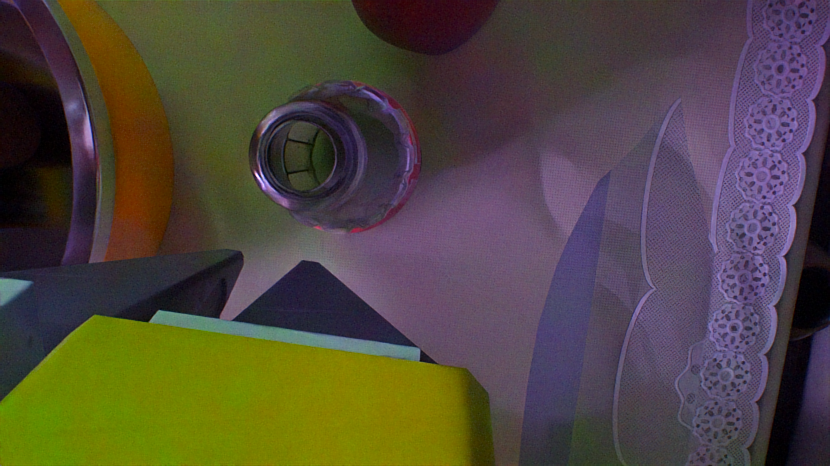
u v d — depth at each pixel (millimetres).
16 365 50
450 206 300
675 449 320
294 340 50
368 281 304
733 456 322
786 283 311
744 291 309
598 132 296
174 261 99
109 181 207
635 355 312
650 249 305
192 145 293
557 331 310
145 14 284
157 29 285
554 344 310
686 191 301
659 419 318
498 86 292
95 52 214
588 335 310
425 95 292
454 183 298
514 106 293
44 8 192
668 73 293
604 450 319
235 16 285
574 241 303
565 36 289
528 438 317
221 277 103
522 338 310
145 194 242
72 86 195
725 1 289
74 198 200
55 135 282
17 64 277
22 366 51
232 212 297
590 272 306
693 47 291
